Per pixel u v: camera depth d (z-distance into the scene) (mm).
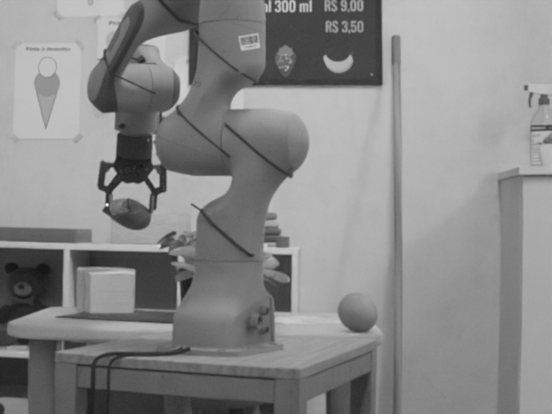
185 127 1961
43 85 3749
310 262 3543
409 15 3584
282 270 3545
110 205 2457
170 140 1971
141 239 3465
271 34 3645
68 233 3406
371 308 2378
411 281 3485
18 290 3506
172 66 3689
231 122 1940
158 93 2361
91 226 3670
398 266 3334
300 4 3641
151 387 1746
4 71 3779
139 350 1867
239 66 1945
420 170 3521
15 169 3733
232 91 1984
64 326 2451
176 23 2228
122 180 2488
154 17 2230
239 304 1857
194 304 1864
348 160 3562
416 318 3468
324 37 3616
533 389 2999
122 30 2281
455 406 3415
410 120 3545
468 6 3557
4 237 3436
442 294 3464
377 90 3573
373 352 2040
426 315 3464
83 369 1796
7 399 3363
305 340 2057
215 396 1702
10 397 3621
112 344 1949
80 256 3516
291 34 3634
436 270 3476
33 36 3777
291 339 2074
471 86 3526
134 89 2346
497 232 3459
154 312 2830
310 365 1698
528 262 3044
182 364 1728
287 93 3618
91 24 3749
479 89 3521
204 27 1979
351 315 2376
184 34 3695
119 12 3737
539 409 2989
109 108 2351
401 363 3248
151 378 1747
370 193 3538
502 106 3502
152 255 3616
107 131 3698
